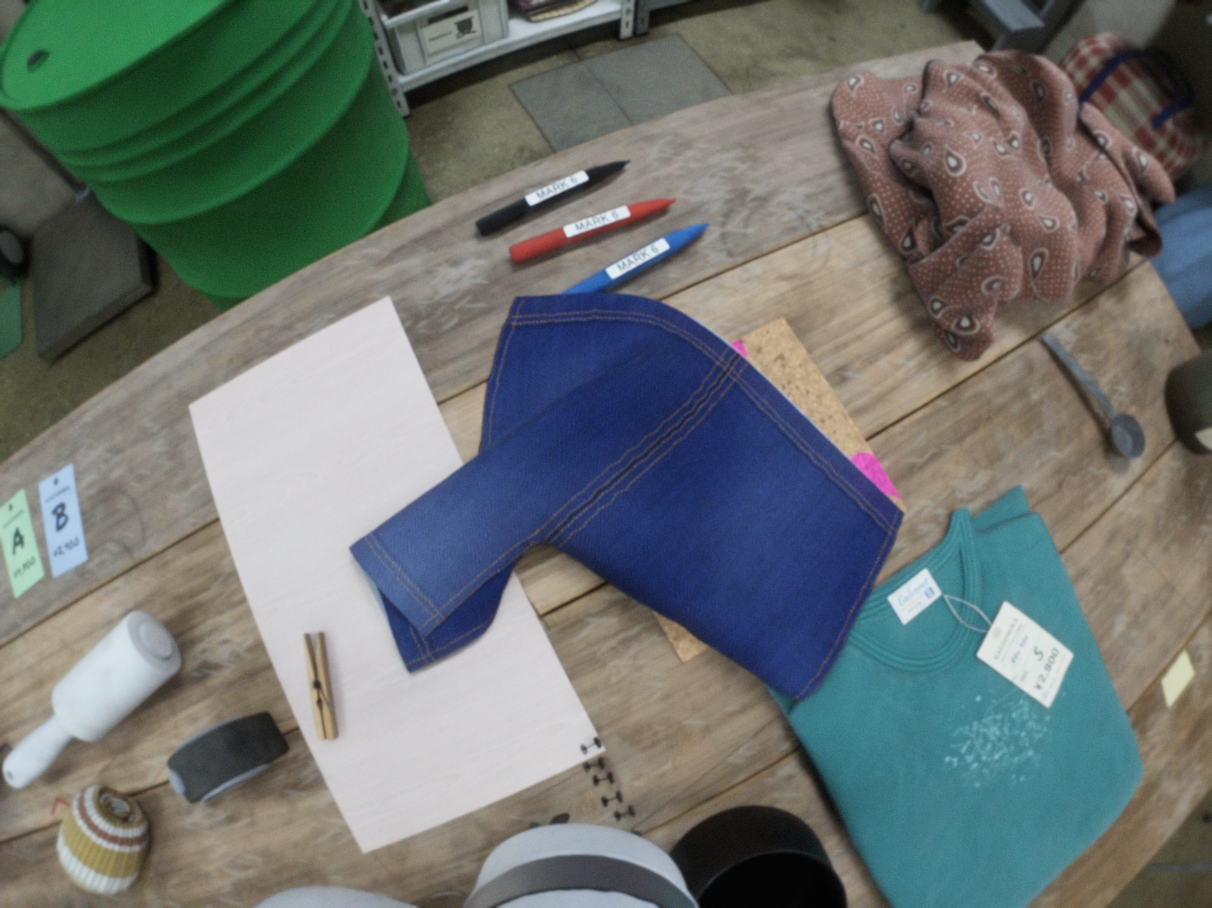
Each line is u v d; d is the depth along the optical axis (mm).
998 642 370
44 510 400
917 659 372
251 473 409
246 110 700
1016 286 378
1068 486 408
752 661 356
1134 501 405
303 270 449
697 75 1592
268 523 400
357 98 883
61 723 326
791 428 411
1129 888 1023
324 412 419
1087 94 1342
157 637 356
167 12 552
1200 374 380
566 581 393
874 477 405
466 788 360
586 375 424
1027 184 365
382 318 437
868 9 1710
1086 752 345
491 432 413
